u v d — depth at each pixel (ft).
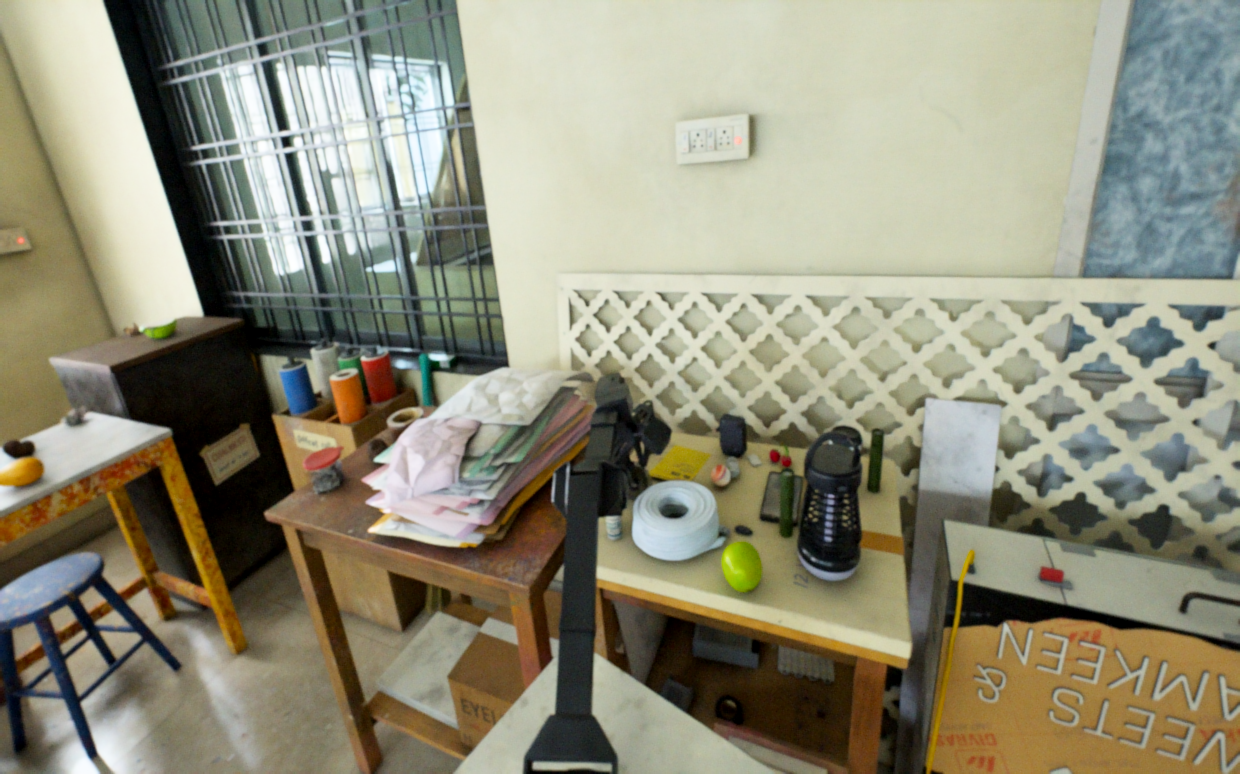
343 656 4.862
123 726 6.007
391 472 3.639
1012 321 3.802
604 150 4.800
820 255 4.339
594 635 2.081
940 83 3.684
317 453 4.579
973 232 3.872
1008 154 3.654
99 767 5.608
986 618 3.101
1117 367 3.862
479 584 3.663
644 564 3.277
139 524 7.036
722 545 3.353
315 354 6.631
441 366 6.577
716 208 4.559
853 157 4.031
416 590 6.961
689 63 4.291
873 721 2.936
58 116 8.095
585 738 1.860
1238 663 2.623
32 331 8.517
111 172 7.987
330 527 4.070
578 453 4.646
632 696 2.638
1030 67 3.471
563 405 4.566
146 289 8.596
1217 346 3.502
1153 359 3.764
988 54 3.535
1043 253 3.744
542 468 4.118
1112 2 3.230
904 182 3.949
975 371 3.960
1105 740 3.016
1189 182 3.414
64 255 8.814
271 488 8.152
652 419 3.390
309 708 5.964
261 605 7.465
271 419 8.095
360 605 6.974
